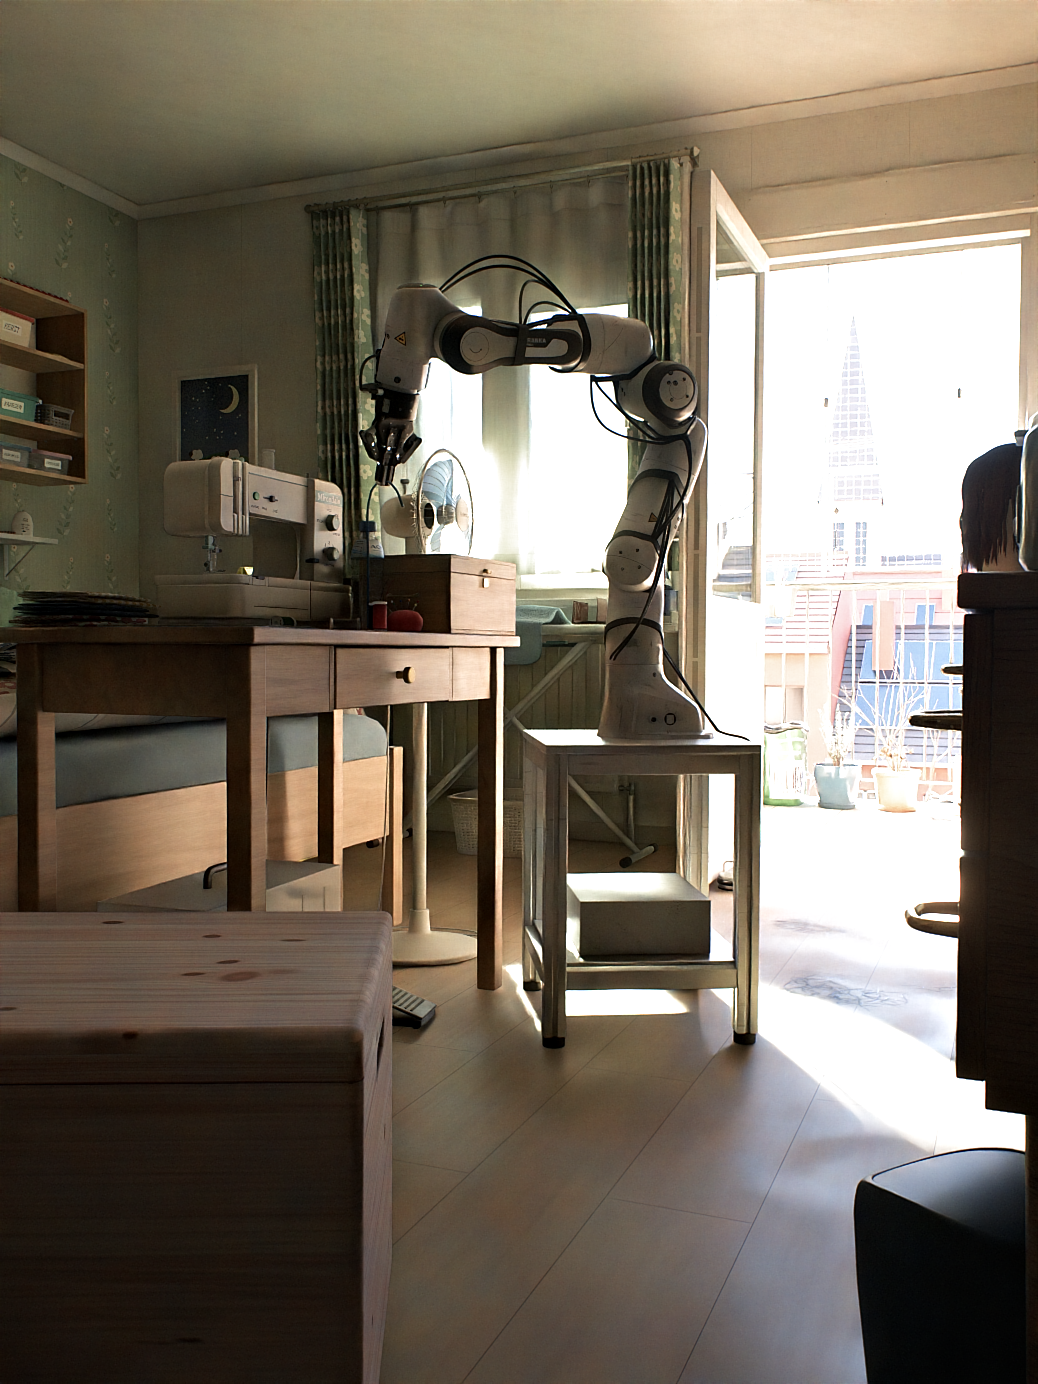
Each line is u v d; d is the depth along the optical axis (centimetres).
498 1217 157.7
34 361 468.5
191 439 535.1
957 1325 101.2
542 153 471.4
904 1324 104.1
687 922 232.4
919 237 425.6
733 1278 142.6
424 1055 220.6
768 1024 240.1
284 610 219.5
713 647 379.8
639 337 230.3
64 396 484.3
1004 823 79.8
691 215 361.2
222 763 256.6
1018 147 410.3
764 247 445.3
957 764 547.3
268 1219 99.0
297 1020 101.1
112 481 531.7
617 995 259.8
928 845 465.2
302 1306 99.3
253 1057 98.5
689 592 364.9
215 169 497.4
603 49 396.6
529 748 252.6
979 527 260.8
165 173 501.8
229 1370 99.3
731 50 396.8
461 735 483.0
